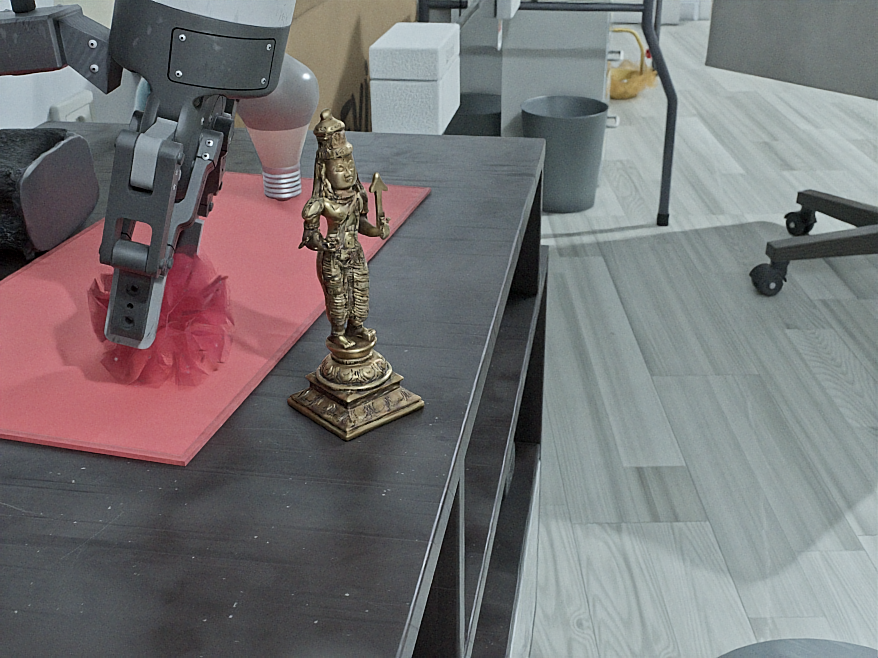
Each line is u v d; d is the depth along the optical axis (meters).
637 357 1.952
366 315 0.491
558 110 2.725
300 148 0.755
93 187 0.747
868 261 2.355
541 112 2.715
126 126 0.973
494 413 0.782
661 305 2.155
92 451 0.476
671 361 1.936
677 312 2.125
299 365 0.550
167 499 0.444
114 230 0.443
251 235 0.712
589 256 2.394
